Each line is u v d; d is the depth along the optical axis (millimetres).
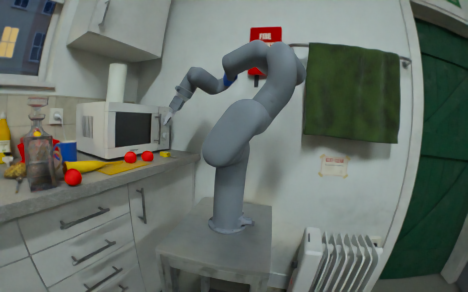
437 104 781
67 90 803
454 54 641
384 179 833
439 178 799
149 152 830
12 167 349
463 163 700
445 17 556
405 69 736
